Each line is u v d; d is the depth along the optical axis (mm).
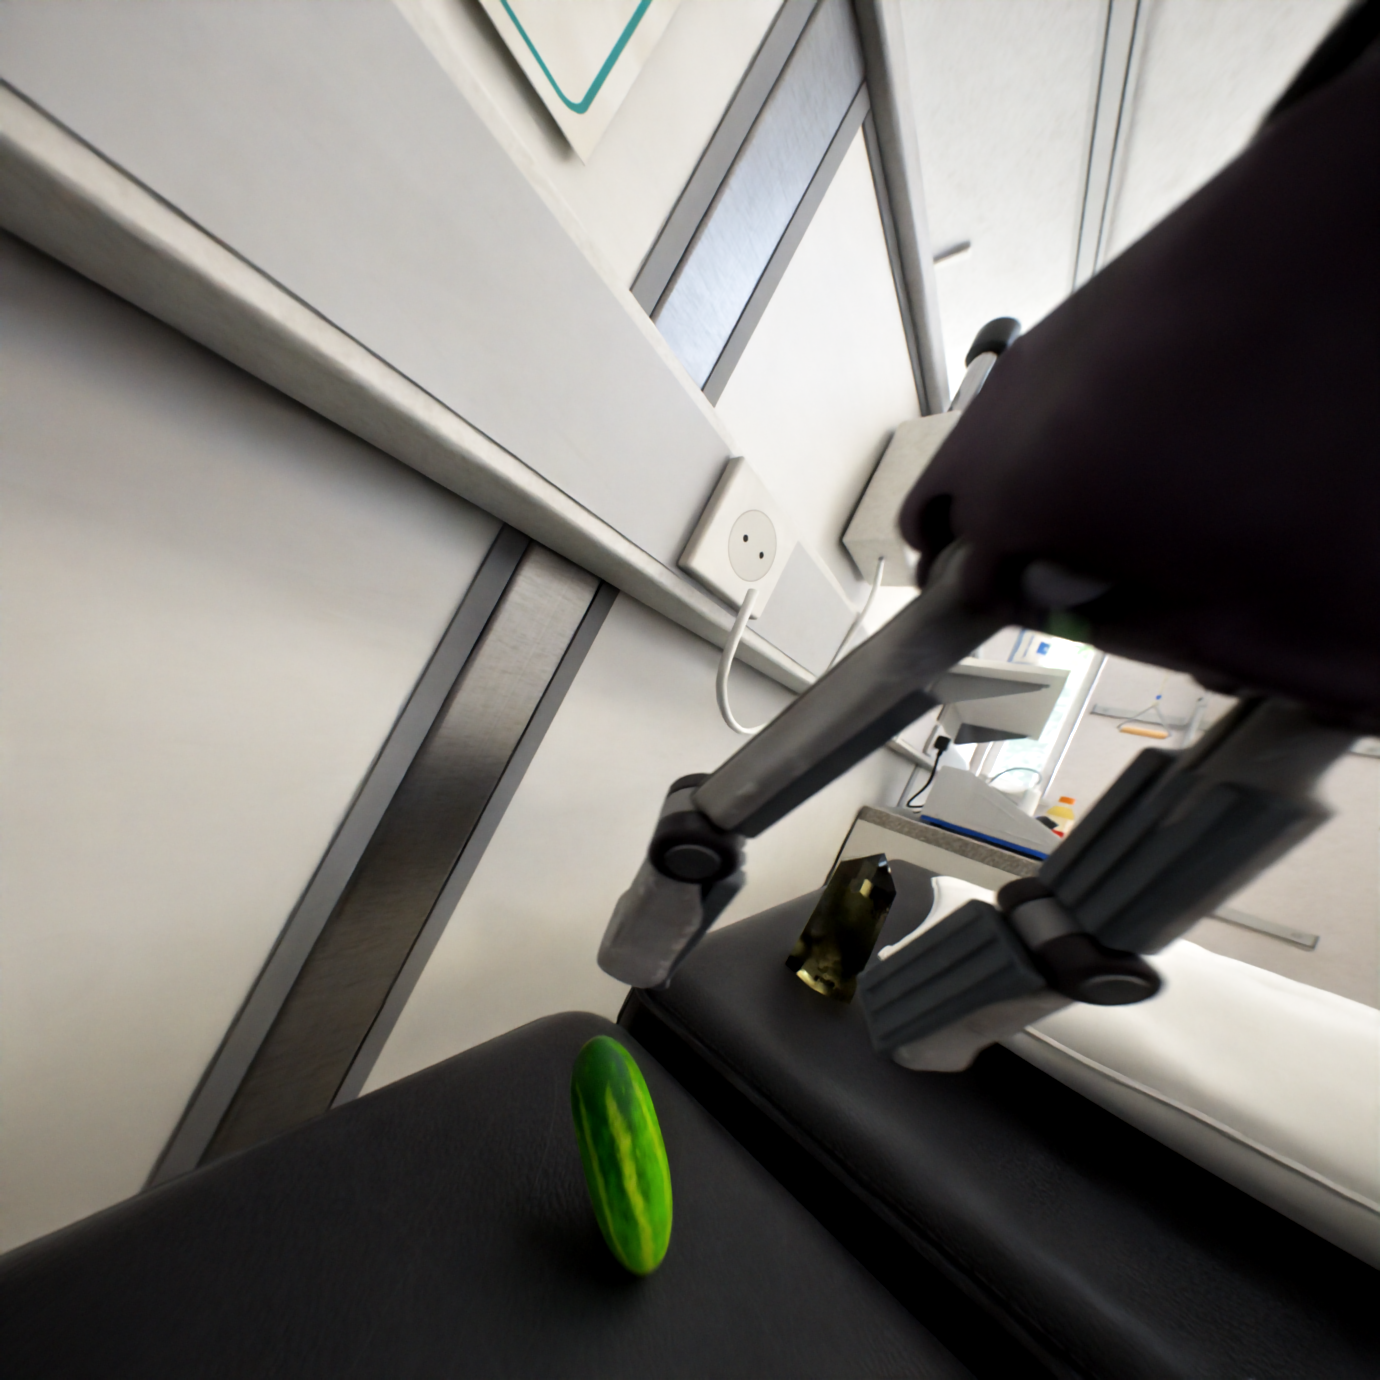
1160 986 53
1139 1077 172
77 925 151
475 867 259
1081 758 2006
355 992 228
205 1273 86
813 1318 106
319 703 180
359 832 205
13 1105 154
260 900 187
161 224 93
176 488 135
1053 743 2146
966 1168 150
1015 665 839
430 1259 97
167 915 167
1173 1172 177
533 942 320
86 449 122
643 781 352
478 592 209
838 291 329
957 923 70
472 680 219
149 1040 175
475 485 169
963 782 837
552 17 158
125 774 147
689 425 208
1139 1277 129
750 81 223
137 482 130
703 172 221
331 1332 83
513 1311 93
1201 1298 128
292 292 108
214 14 89
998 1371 118
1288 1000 217
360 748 196
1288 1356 119
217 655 154
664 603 264
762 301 276
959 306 1166
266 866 185
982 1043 66
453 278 129
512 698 238
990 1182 147
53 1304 78
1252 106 740
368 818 206
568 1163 125
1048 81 773
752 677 421
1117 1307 119
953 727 1473
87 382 119
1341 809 1565
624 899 77
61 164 83
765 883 636
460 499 192
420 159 116
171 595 142
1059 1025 188
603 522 193
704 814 56
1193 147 799
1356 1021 206
